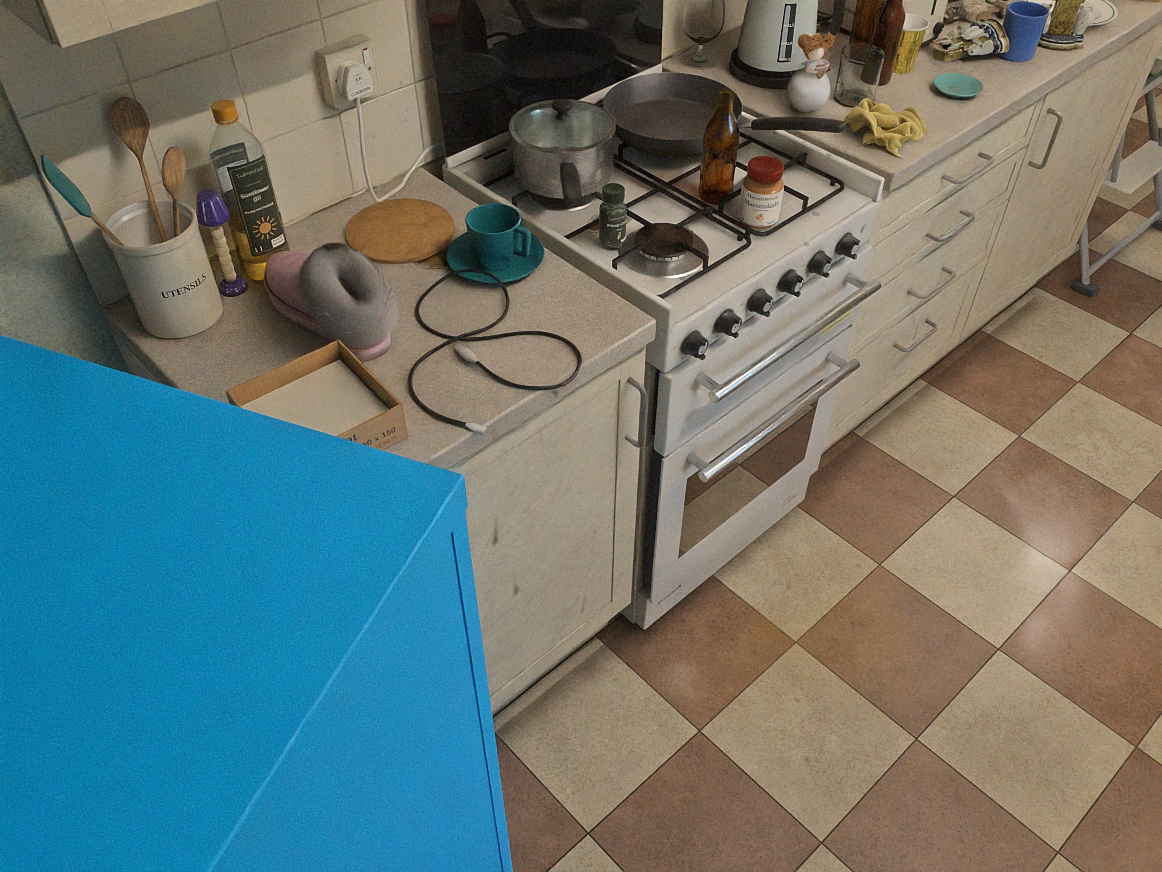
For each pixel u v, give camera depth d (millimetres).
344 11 1516
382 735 780
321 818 711
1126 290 2992
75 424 827
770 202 1661
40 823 592
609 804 1882
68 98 1307
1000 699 2036
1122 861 1806
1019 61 2062
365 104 1629
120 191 1423
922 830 1847
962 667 2088
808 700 2035
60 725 636
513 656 1789
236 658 671
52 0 949
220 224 1426
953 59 2065
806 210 1721
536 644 1828
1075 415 2617
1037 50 2105
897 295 2130
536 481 1524
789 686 2057
